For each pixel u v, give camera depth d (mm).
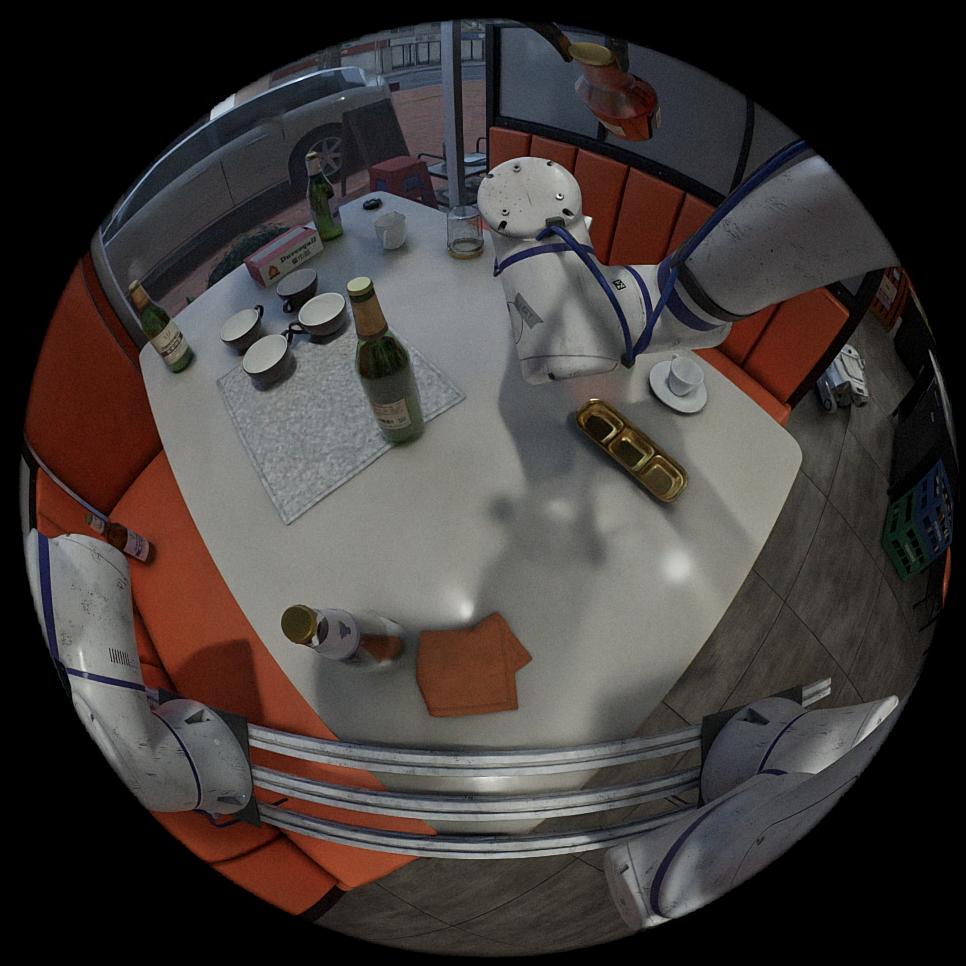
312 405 672
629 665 501
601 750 427
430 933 666
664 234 996
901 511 1189
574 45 104
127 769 153
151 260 1802
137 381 807
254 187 2097
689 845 149
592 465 625
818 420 1588
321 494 601
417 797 415
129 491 937
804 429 1560
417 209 971
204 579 827
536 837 388
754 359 1065
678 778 400
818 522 1362
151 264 1829
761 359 1038
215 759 344
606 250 1218
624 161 902
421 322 756
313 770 658
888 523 1295
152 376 739
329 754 425
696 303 297
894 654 1032
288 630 259
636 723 466
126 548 716
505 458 630
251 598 535
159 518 888
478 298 785
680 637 514
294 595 540
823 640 1149
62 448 619
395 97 5086
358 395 678
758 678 1122
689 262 277
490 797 421
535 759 426
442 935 662
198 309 834
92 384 648
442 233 903
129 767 161
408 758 425
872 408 1660
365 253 874
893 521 1289
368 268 844
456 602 541
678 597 538
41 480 489
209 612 793
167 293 2123
